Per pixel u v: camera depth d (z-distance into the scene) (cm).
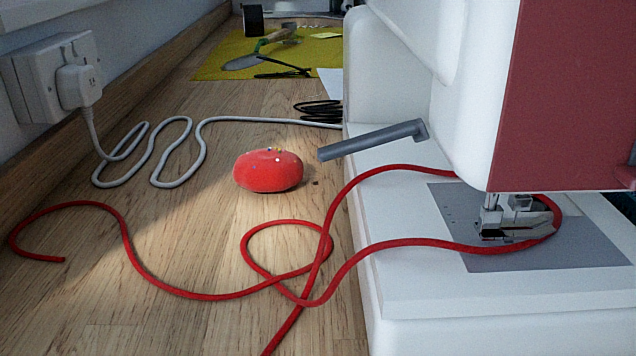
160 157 59.6
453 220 31.0
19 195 45.3
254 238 43.3
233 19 165.9
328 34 134.2
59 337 32.1
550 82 17.4
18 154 47.5
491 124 19.0
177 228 44.9
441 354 26.5
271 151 51.5
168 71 96.9
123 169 56.6
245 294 35.8
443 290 24.8
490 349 26.4
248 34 130.9
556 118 18.3
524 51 16.8
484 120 19.1
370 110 46.2
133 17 82.2
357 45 43.1
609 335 26.2
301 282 37.7
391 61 43.5
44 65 45.8
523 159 19.3
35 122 48.3
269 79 91.7
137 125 68.4
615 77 17.3
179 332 32.8
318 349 31.4
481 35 17.8
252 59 103.4
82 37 53.9
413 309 24.6
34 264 39.7
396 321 25.3
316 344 31.8
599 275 25.5
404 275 26.0
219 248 41.9
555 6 15.9
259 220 46.1
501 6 16.6
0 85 45.4
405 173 37.1
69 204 48.5
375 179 36.3
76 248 41.9
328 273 38.7
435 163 38.7
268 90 85.0
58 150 53.1
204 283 37.6
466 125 20.1
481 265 26.6
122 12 77.1
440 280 25.5
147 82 84.0
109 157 56.3
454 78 20.6
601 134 18.7
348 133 44.9
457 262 26.9
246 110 75.3
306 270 38.3
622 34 16.4
